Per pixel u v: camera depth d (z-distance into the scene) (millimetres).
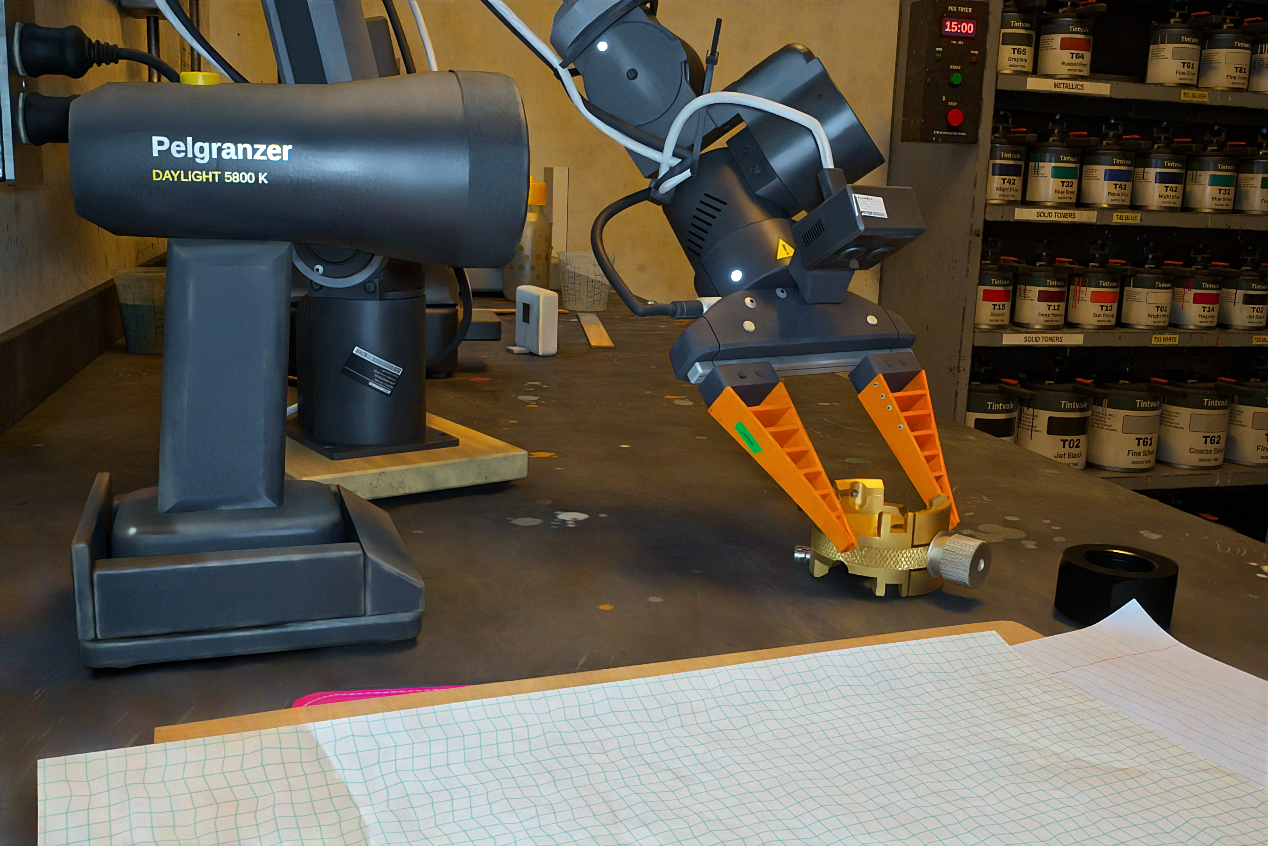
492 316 1064
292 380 959
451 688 387
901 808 319
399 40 715
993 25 2322
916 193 2622
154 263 1438
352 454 632
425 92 421
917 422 573
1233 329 2684
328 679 406
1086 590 478
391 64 1618
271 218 414
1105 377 2746
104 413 829
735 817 312
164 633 403
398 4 2406
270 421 433
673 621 472
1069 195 2477
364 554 423
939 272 2531
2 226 808
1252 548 598
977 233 2403
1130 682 411
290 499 454
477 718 346
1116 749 357
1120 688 405
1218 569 561
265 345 426
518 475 664
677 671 407
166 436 424
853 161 568
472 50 2463
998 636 435
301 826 299
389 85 424
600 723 354
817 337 553
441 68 2455
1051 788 332
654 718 361
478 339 1043
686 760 342
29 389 821
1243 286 2659
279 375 432
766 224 562
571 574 524
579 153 2565
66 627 442
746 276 553
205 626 407
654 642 449
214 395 424
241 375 425
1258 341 2645
